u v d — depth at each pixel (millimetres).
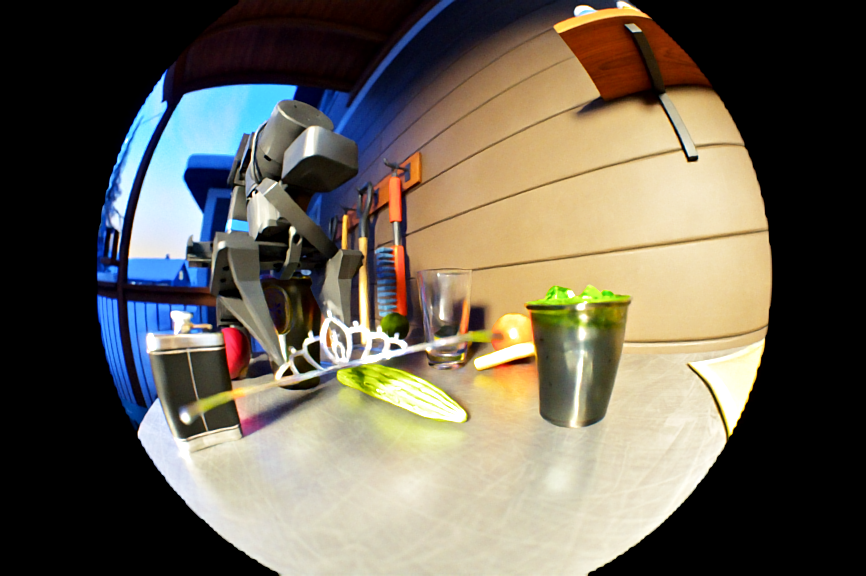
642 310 292
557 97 391
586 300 156
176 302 843
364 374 239
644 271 292
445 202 680
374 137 1144
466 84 610
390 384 213
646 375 203
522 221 484
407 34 979
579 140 370
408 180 804
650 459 75
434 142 729
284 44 943
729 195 144
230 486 63
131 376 443
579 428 145
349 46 1207
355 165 157
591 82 320
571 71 349
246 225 362
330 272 202
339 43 1145
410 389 201
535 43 401
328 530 60
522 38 427
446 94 686
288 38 900
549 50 376
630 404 155
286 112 145
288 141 158
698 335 205
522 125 470
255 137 157
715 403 76
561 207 413
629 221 311
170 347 86
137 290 629
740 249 136
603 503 61
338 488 96
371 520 74
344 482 103
